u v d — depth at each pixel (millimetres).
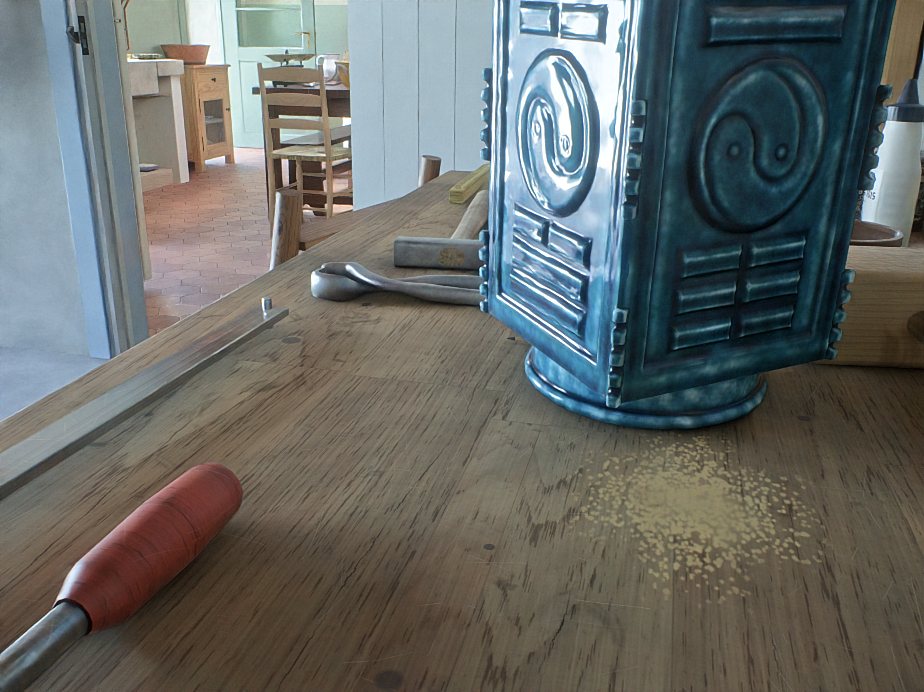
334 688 251
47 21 2534
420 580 301
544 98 397
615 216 360
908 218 733
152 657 262
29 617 279
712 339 396
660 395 413
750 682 255
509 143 440
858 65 374
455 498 355
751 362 413
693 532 333
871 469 384
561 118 384
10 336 2970
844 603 292
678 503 352
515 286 455
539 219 421
